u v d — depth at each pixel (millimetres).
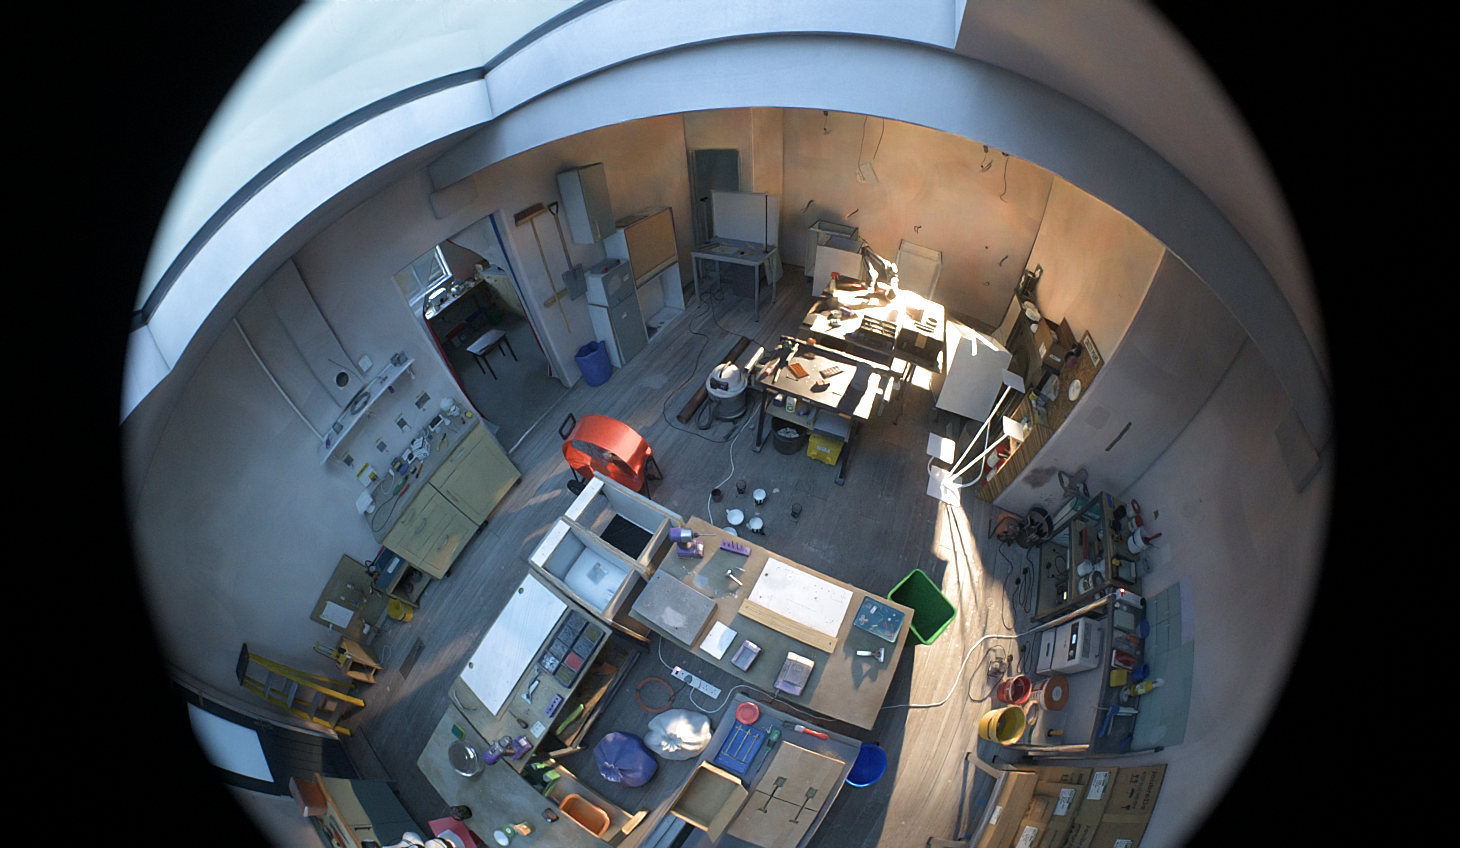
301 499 1143
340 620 1422
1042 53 145
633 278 3341
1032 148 407
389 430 1822
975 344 2309
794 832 779
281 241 363
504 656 1261
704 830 767
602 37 539
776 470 2849
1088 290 1409
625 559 1545
